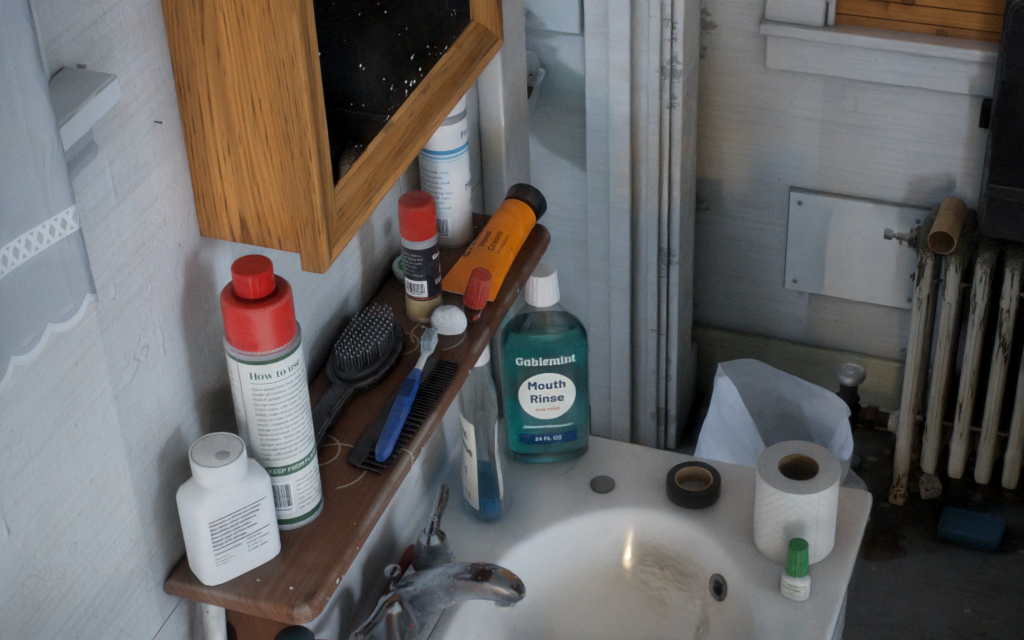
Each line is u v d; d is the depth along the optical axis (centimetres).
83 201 126.0
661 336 310.5
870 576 296.7
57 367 126.5
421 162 180.8
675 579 195.3
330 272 168.9
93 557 136.0
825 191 303.8
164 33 132.5
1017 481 300.0
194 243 142.5
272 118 133.8
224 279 148.5
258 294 139.2
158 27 131.5
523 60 205.4
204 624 152.1
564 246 318.4
